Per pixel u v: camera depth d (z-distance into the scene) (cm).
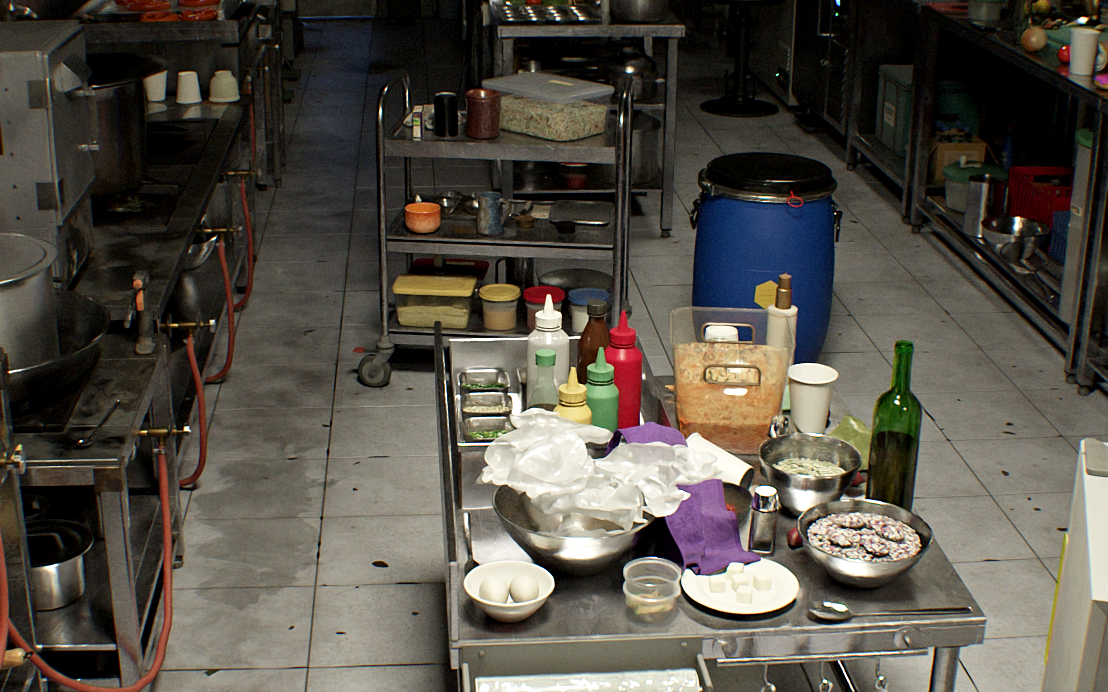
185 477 393.2
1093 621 170.1
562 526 238.3
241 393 444.8
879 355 477.8
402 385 452.0
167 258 365.2
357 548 359.6
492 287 446.4
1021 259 511.6
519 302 453.3
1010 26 521.5
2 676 269.9
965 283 544.2
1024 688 305.5
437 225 435.1
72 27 344.8
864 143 669.9
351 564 352.4
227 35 537.5
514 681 207.9
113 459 273.3
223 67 541.3
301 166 686.6
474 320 450.8
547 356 254.3
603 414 256.0
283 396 443.1
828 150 724.5
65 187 332.1
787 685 307.5
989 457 408.5
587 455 246.8
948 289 537.8
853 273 553.0
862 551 224.2
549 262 561.0
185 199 413.0
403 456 407.1
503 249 430.5
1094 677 172.3
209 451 408.0
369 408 436.0
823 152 720.7
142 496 344.7
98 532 324.5
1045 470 401.0
